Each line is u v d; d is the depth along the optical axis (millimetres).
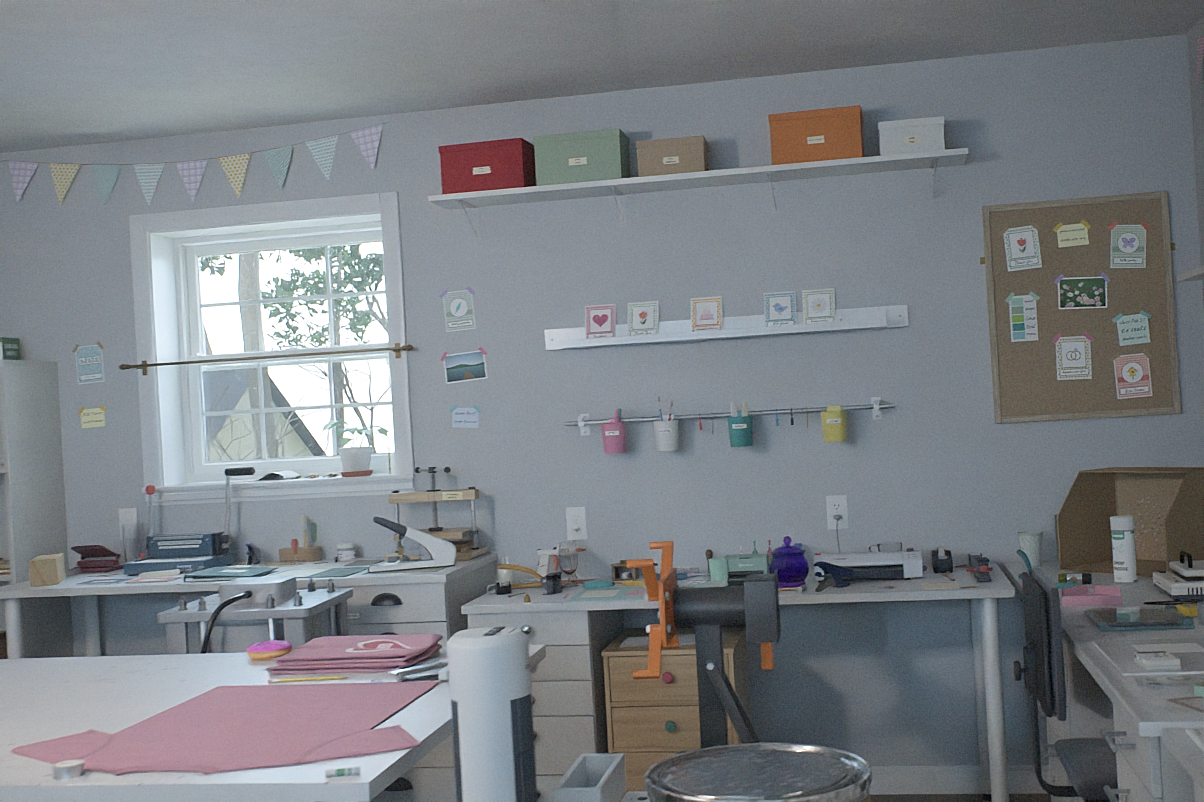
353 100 4834
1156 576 3881
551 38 4178
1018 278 4673
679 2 3880
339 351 5053
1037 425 4674
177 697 2950
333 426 5154
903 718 4761
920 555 4414
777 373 4833
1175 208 4590
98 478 5307
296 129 5152
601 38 4211
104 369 5300
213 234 5383
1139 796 2566
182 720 2690
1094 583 4097
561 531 4976
